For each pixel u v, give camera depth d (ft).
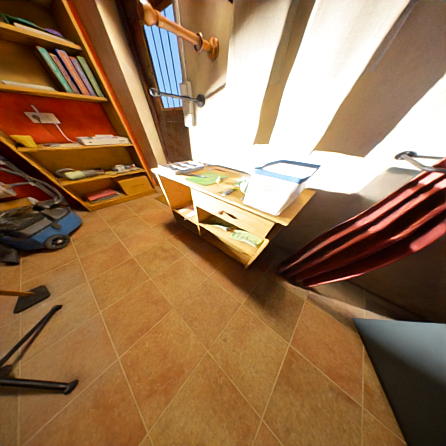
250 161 2.665
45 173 3.592
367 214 1.445
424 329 1.591
